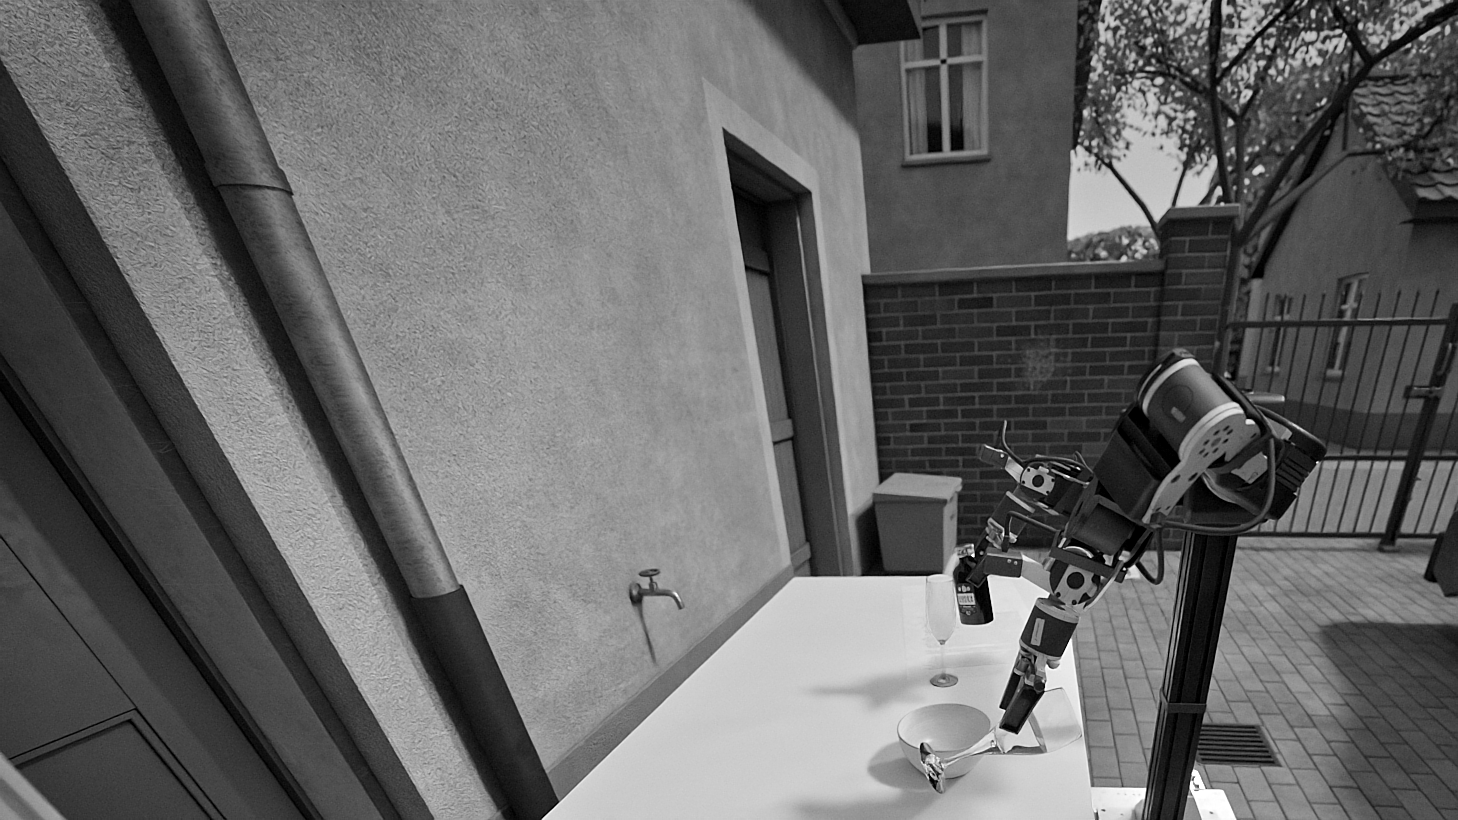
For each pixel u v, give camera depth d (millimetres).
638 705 1885
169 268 806
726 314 2311
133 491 897
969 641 1460
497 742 1289
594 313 1622
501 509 1366
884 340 4198
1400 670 2839
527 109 1368
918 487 4149
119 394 823
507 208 1333
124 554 945
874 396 4390
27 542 857
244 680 1069
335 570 1034
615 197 1674
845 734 1119
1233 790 2106
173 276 810
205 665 1046
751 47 2388
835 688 1277
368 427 990
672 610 2058
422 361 1166
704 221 2125
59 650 892
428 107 1144
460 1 1192
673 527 2041
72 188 719
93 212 734
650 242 1837
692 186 2040
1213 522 819
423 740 1206
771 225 3169
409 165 1116
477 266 1270
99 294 782
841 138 3489
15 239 730
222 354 867
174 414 857
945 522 4078
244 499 915
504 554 1381
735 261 2356
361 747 1161
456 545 1260
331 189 992
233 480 901
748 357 2504
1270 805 2029
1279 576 4060
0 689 838
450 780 1269
